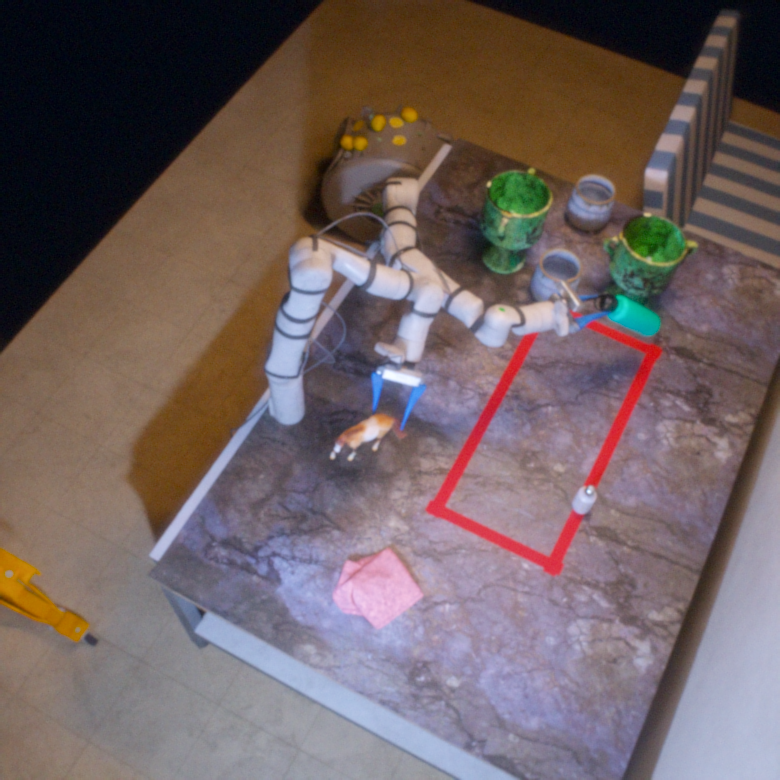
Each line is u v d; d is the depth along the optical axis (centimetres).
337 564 235.9
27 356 349.8
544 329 225.9
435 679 221.1
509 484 249.6
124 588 303.1
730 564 245.7
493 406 262.4
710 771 178.1
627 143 423.0
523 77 444.7
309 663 222.2
